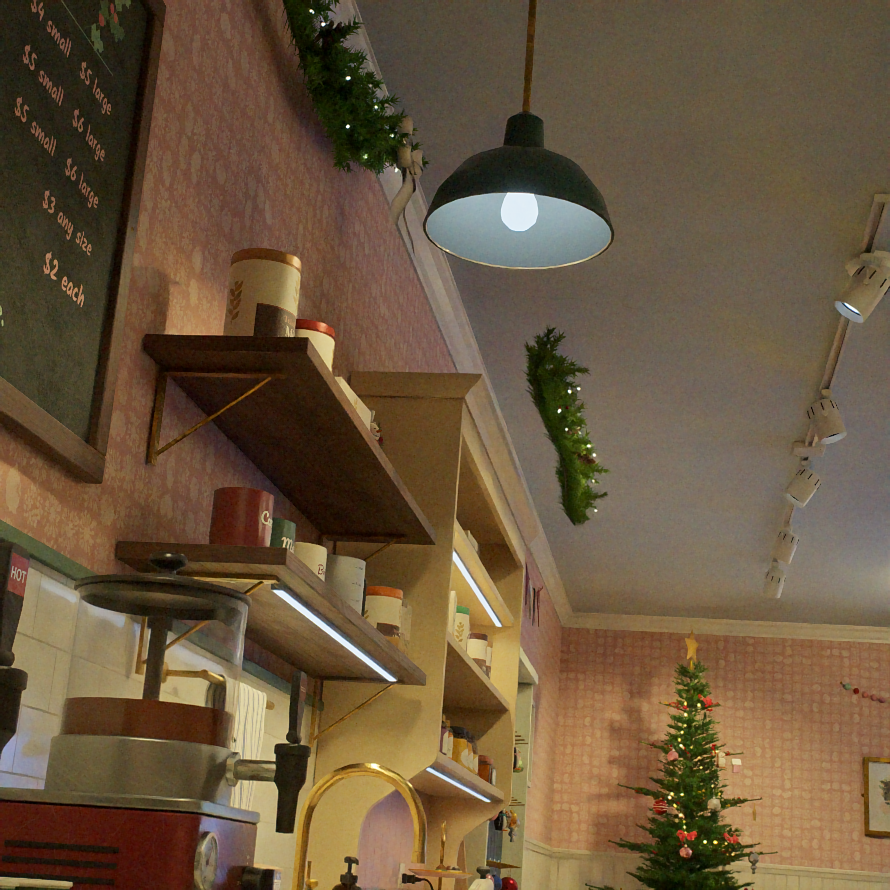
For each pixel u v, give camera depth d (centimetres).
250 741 236.5
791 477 619.2
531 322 471.2
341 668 294.8
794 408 533.8
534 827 812.0
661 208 387.1
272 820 281.4
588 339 482.1
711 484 638.3
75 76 182.9
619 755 929.9
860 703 918.8
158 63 207.3
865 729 914.3
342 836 311.8
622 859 911.8
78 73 183.7
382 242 372.4
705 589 852.6
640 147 356.6
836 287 428.1
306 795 306.5
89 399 189.7
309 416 236.1
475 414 347.7
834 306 403.2
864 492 633.1
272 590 213.2
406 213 388.3
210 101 238.3
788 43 309.7
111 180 194.9
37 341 174.2
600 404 545.0
